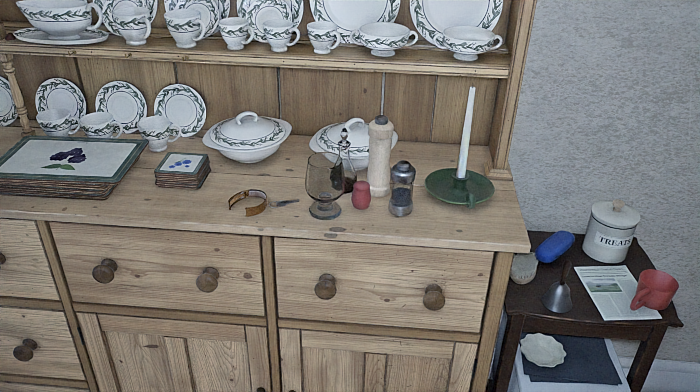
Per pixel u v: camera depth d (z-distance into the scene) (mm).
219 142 1495
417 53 1428
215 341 1571
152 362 1637
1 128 1699
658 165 1689
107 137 1598
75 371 1670
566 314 1503
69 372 1675
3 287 1519
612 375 1635
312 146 1496
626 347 2066
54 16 1386
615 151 1678
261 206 1350
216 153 1595
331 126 1577
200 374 1646
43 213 1344
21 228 1409
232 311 1491
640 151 1671
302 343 1529
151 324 1542
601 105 1610
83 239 1410
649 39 1506
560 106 1622
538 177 1744
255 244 1371
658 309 1514
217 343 1574
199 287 1396
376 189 1411
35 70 1662
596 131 1651
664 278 1548
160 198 1401
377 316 1456
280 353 1555
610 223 1616
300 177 1497
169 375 1660
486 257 1332
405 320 1455
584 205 1780
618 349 2074
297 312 1473
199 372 1642
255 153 1495
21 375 1704
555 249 1668
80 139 1539
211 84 1637
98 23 1424
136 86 1661
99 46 1429
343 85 1604
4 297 1538
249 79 1619
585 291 1578
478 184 1465
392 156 1599
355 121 1500
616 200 1646
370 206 1388
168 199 1398
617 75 1563
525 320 1558
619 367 1670
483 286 1377
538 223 1828
